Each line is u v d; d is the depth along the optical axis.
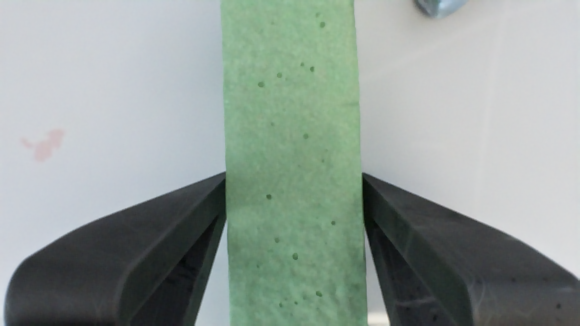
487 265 0.076
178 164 0.161
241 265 0.126
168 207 0.105
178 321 0.106
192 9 0.164
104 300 0.071
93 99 0.165
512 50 0.156
